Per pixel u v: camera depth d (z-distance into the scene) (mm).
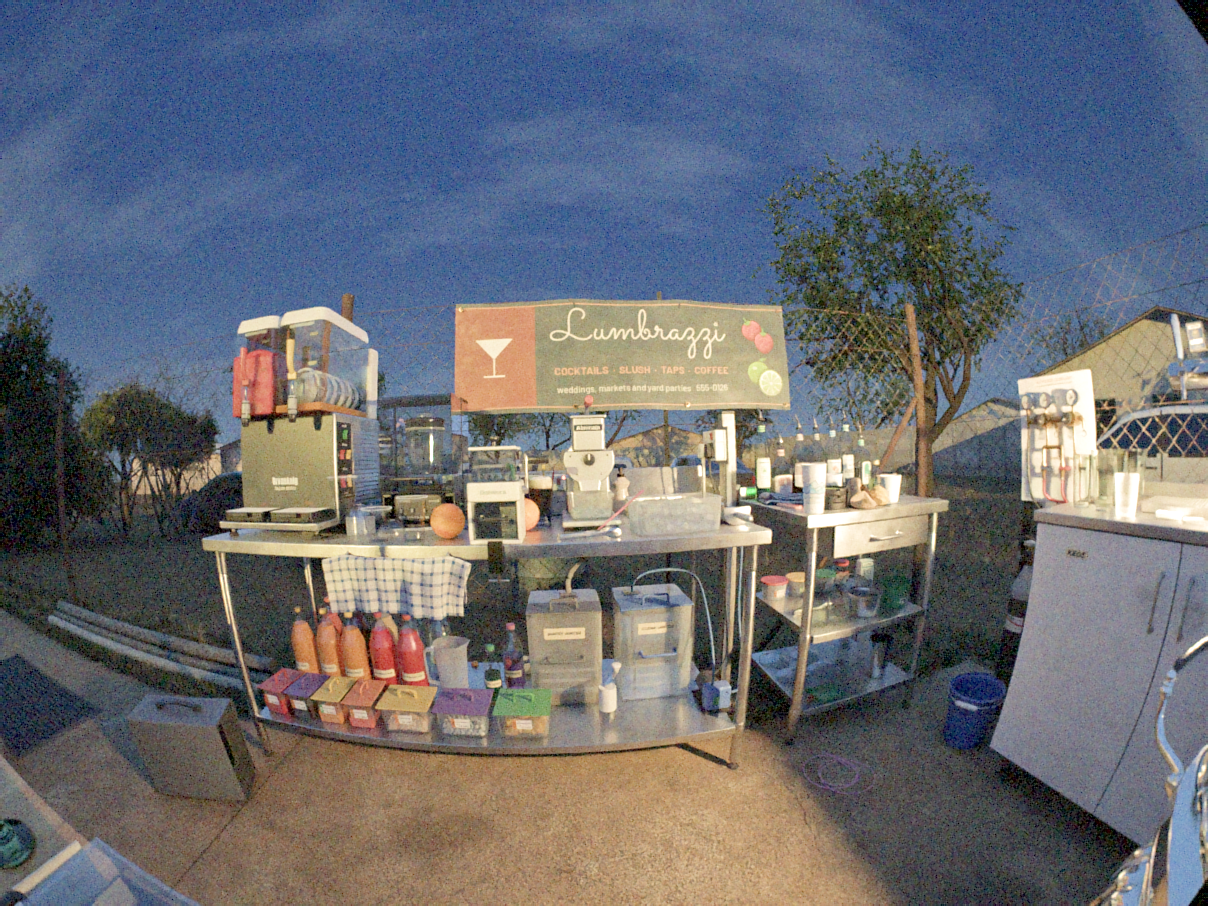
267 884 565
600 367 1809
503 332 1783
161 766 719
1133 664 358
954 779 813
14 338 2969
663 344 1821
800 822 880
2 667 696
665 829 956
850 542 1241
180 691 1326
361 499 1460
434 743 1139
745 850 822
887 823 760
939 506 1254
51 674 941
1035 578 746
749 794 1054
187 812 687
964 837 575
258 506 1261
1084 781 371
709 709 1289
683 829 947
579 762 1315
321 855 738
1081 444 854
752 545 1176
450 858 833
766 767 1172
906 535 1253
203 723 825
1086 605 553
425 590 1050
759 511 1577
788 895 629
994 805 622
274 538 1151
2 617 1089
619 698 1437
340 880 668
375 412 1629
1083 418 822
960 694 1081
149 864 415
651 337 1816
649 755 1334
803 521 1251
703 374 1832
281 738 1245
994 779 720
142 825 532
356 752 1266
